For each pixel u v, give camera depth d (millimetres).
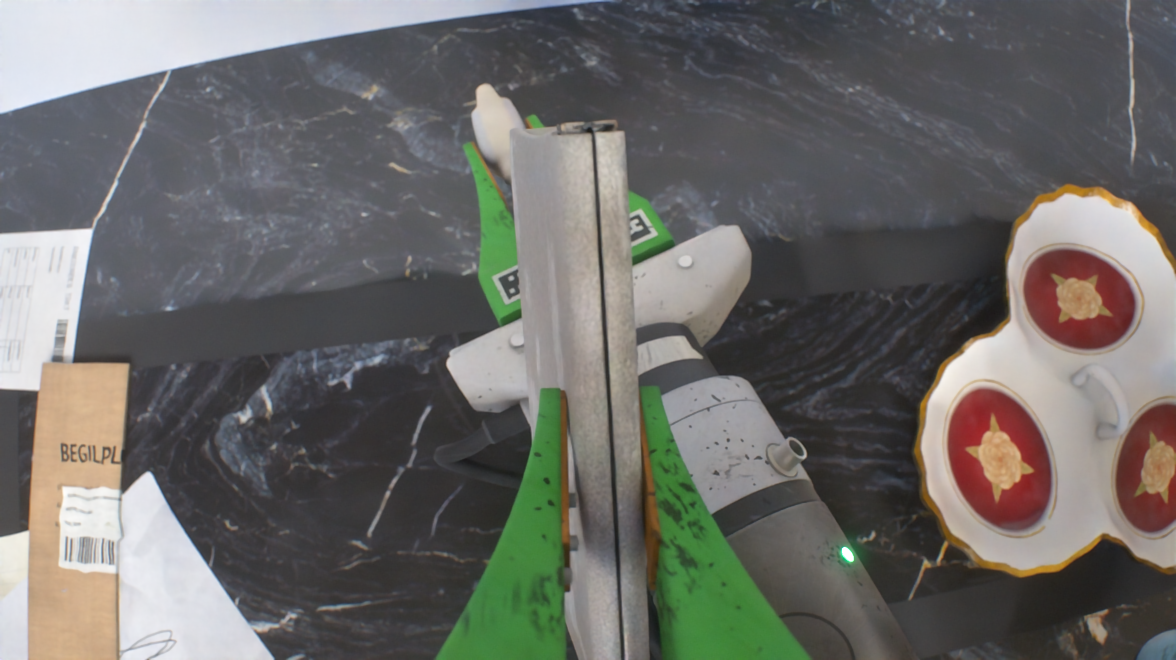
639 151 513
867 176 509
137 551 449
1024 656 432
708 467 250
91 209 507
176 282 493
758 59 530
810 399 473
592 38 534
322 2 499
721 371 478
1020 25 541
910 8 543
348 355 481
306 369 479
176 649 435
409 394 475
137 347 482
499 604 115
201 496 460
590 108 521
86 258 497
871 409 471
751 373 477
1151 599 438
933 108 522
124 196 509
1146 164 514
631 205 329
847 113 520
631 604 141
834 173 509
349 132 518
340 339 483
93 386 470
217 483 462
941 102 523
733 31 536
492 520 457
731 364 479
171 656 434
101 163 516
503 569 121
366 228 501
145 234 502
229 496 460
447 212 503
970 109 522
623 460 135
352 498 460
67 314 488
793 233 499
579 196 125
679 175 509
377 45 534
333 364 479
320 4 500
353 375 478
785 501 246
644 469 142
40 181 514
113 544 446
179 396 475
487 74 527
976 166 511
